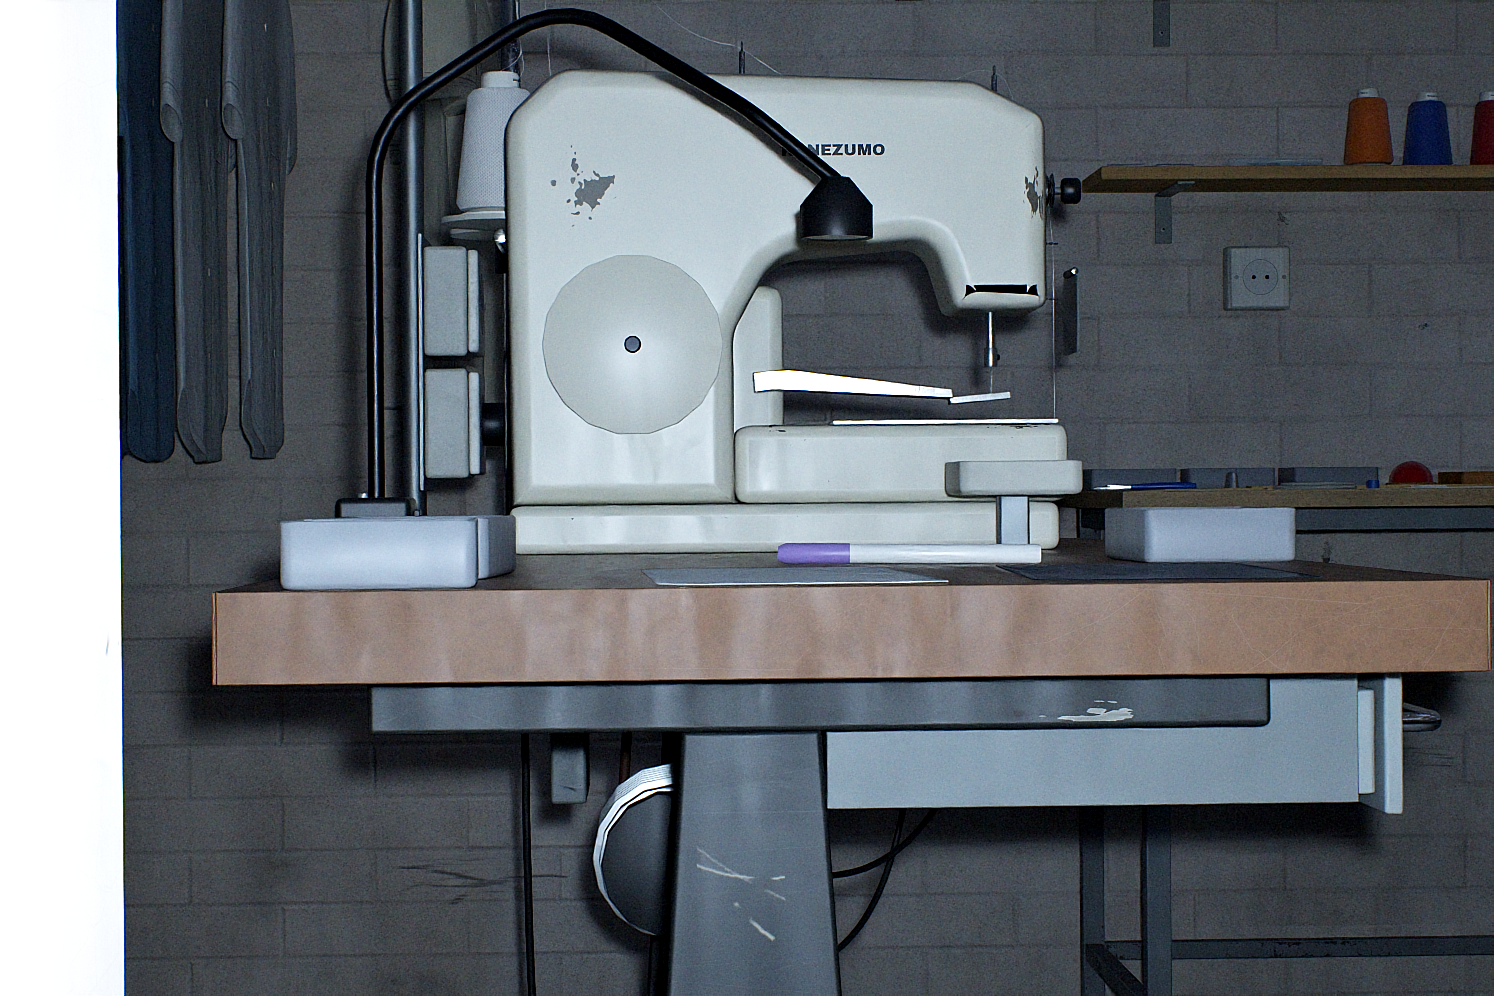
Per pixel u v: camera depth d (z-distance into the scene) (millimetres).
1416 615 1230
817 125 1965
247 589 1246
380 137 1512
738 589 1220
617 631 1218
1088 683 1317
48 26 317
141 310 3526
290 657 1213
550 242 1958
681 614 1219
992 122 1969
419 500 2375
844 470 1978
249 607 1212
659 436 1960
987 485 1818
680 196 1961
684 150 1961
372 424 1511
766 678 1220
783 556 1570
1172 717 1319
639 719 1310
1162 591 1226
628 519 1914
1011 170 1969
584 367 1936
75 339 330
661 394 1937
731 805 1316
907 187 1967
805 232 1624
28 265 305
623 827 1949
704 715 1311
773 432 1978
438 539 1231
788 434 1977
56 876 317
